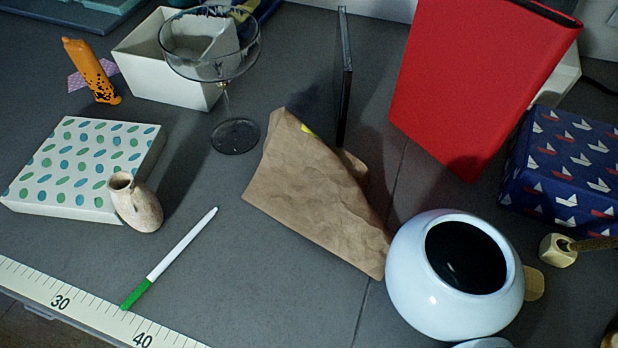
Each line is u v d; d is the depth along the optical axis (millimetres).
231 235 394
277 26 658
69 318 341
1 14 686
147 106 525
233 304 348
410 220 311
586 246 329
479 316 254
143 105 526
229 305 347
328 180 399
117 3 688
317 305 347
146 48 537
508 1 294
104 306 347
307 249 383
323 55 602
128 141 445
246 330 333
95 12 667
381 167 452
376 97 535
